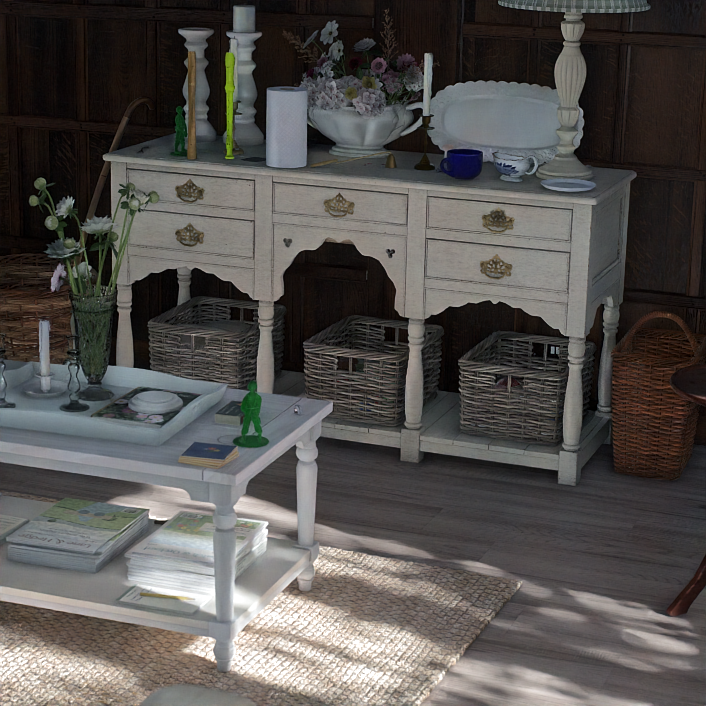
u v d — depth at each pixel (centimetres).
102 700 394.9
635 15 554.5
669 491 536.3
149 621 413.2
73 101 632.6
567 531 502.8
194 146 559.6
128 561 429.9
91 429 413.4
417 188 532.2
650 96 559.1
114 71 624.2
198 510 512.2
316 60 596.1
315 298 617.1
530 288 528.6
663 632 438.8
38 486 528.4
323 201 546.2
